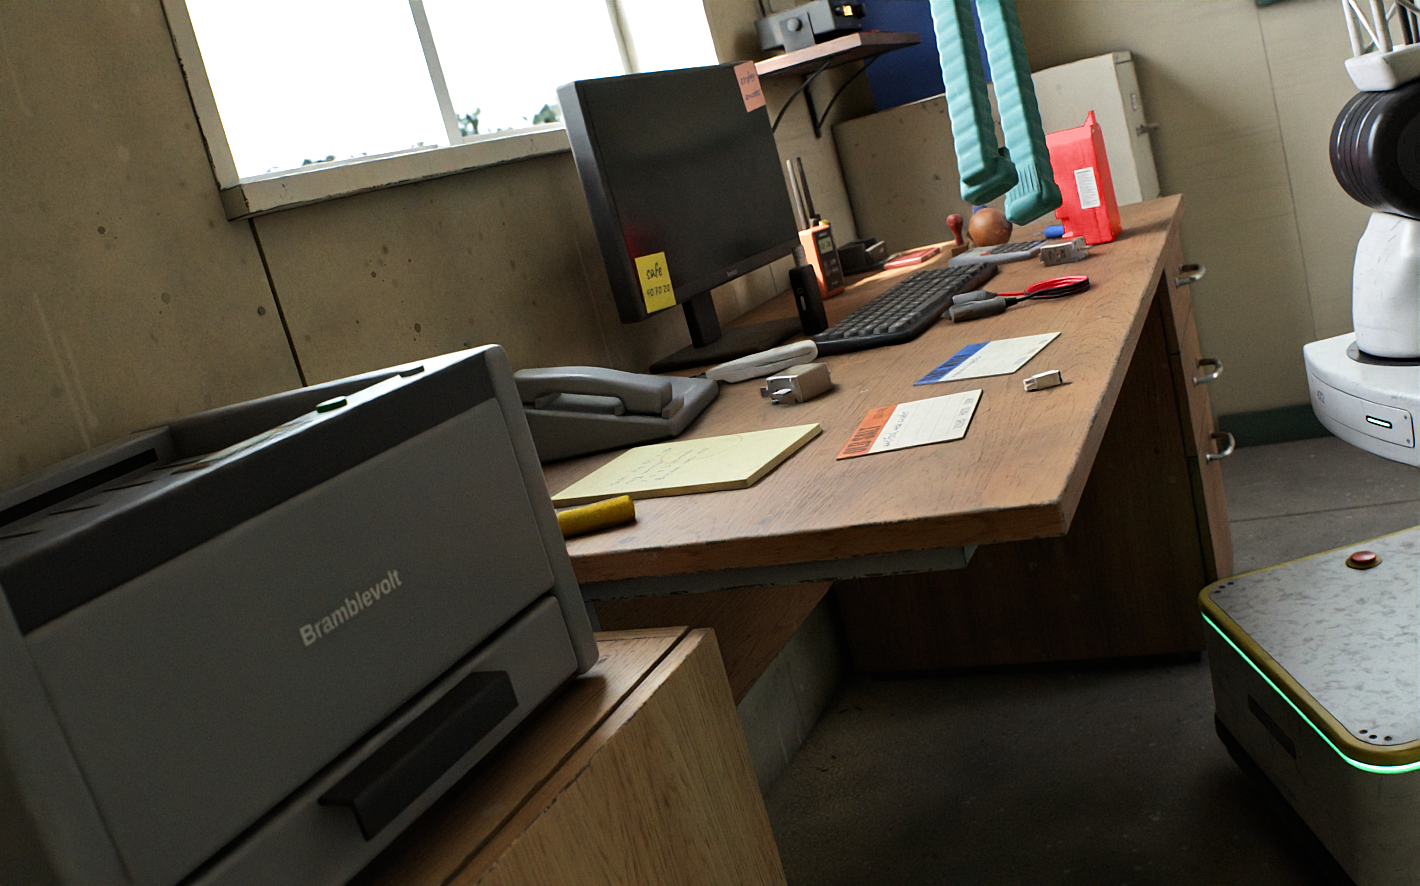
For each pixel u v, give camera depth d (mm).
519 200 1527
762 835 885
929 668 2158
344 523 629
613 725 744
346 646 618
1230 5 2615
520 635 747
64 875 460
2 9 903
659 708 782
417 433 694
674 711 798
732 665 1520
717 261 1645
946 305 1521
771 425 1162
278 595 582
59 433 914
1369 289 1248
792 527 832
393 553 659
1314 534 2307
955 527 773
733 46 2208
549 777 700
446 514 704
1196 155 2753
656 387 1225
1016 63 1143
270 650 573
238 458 576
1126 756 1753
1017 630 2062
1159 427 1851
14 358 886
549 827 661
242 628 559
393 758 607
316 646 600
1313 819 1295
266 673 568
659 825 762
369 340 1249
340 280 1221
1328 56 2562
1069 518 756
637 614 1337
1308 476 2608
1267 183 2705
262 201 1098
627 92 1500
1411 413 1125
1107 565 1957
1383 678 1243
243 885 533
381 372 804
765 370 1415
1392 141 1155
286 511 595
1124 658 2017
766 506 899
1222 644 1505
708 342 1714
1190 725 1782
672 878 766
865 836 1746
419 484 686
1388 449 1176
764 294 2172
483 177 1465
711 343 1718
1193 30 2667
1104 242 1749
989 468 841
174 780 512
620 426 1231
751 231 1740
